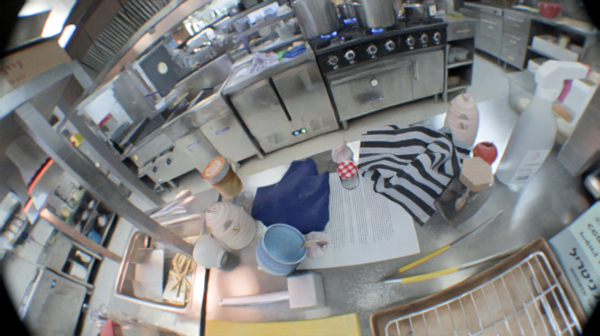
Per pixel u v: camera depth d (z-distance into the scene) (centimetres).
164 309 37.6
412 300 25.7
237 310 34.2
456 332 17.7
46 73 13.8
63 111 71.4
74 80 20.5
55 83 15.8
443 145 38.4
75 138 81.6
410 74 153.1
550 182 23.7
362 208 41.7
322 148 196.6
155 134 169.9
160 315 36.6
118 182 296.4
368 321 26.1
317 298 28.3
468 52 138.5
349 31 137.7
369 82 159.0
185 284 49.0
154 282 53.1
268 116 180.9
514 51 141.5
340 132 203.3
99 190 23.6
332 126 198.0
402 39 127.9
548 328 10.4
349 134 196.6
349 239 38.1
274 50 178.4
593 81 23.7
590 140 11.7
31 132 12.4
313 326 26.9
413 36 125.3
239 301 33.6
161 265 55.6
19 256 90.3
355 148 54.3
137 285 52.1
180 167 209.0
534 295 15.0
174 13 223.8
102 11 104.6
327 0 128.9
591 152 11.8
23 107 10.6
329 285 33.1
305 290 29.3
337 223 41.5
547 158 26.8
